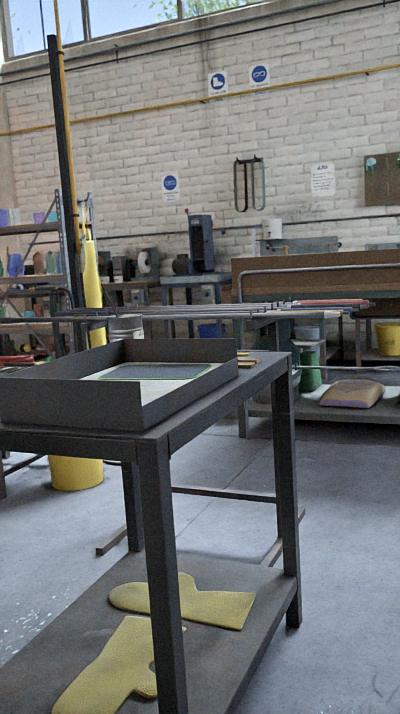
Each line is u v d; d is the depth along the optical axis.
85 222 4.513
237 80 5.761
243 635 1.537
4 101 6.786
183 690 1.102
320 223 5.685
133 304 6.611
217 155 5.966
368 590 1.989
